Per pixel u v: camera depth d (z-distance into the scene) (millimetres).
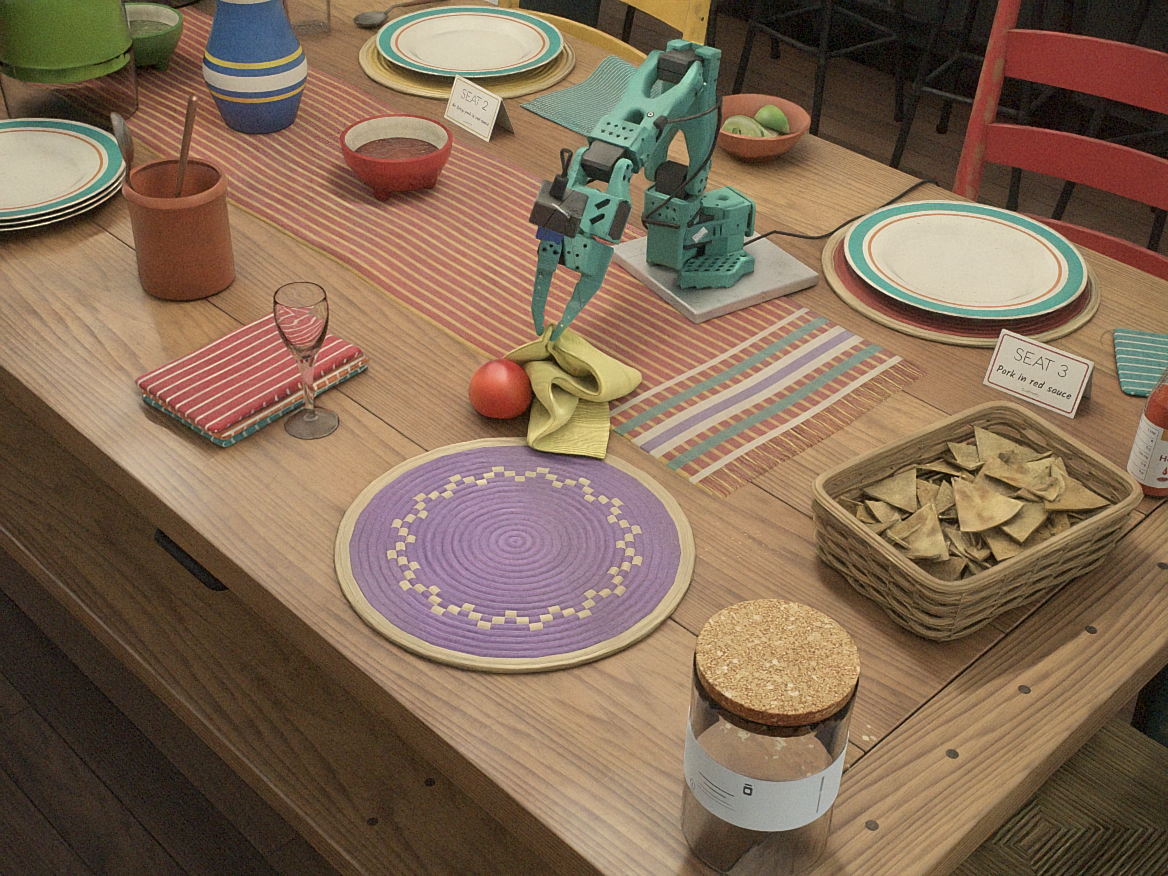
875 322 1567
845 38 4091
